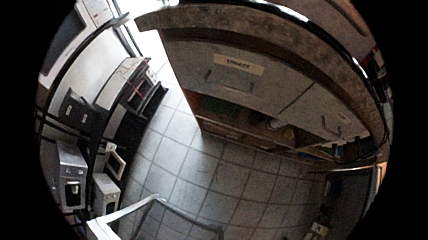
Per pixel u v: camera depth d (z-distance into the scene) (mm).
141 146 959
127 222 562
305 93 159
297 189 751
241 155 935
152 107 1046
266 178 838
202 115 581
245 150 952
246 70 182
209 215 711
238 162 911
